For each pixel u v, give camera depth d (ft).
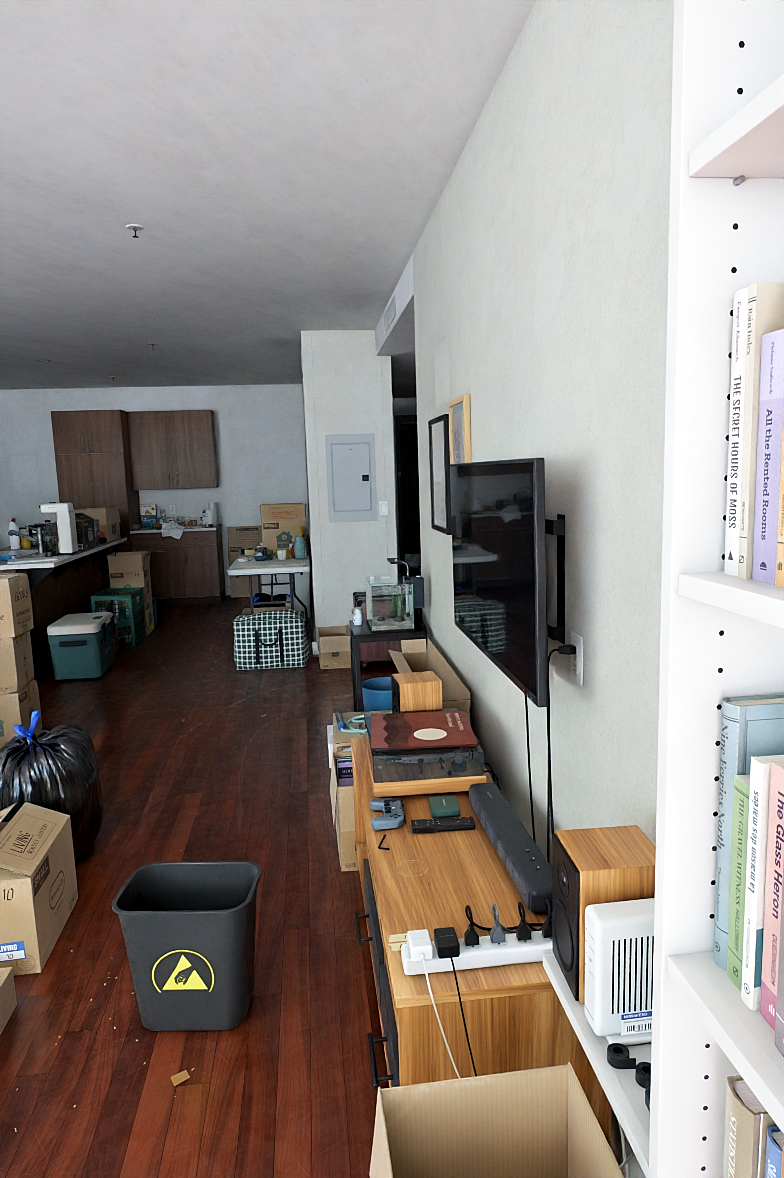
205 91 7.188
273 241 11.859
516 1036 4.663
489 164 7.571
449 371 10.094
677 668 2.066
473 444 8.888
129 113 7.570
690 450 1.980
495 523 6.063
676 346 1.938
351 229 11.399
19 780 9.300
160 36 6.272
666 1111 2.272
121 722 15.447
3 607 13.833
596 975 3.670
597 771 5.447
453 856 6.160
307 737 14.207
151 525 28.775
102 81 6.948
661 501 4.266
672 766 2.107
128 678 18.862
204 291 14.894
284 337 20.145
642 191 4.312
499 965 4.770
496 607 6.193
